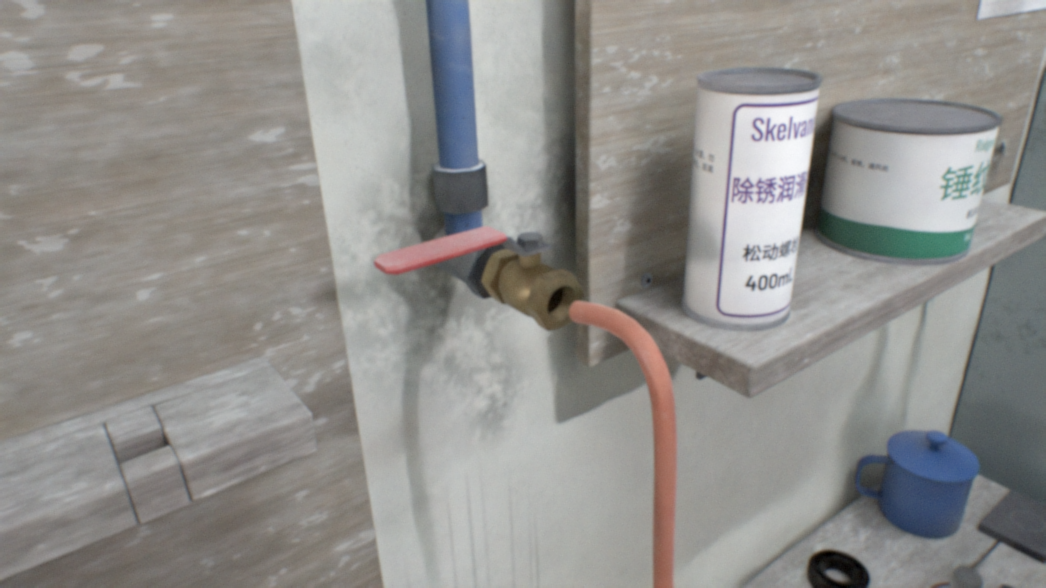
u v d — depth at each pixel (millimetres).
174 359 311
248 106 295
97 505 251
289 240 324
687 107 451
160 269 295
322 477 377
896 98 551
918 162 471
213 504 344
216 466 273
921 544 828
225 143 295
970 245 520
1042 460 961
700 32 436
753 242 399
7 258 263
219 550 354
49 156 260
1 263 262
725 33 450
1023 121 767
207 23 277
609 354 483
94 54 258
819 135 548
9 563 240
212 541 350
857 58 545
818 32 506
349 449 381
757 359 392
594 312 314
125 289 290
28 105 252
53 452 272
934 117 500
